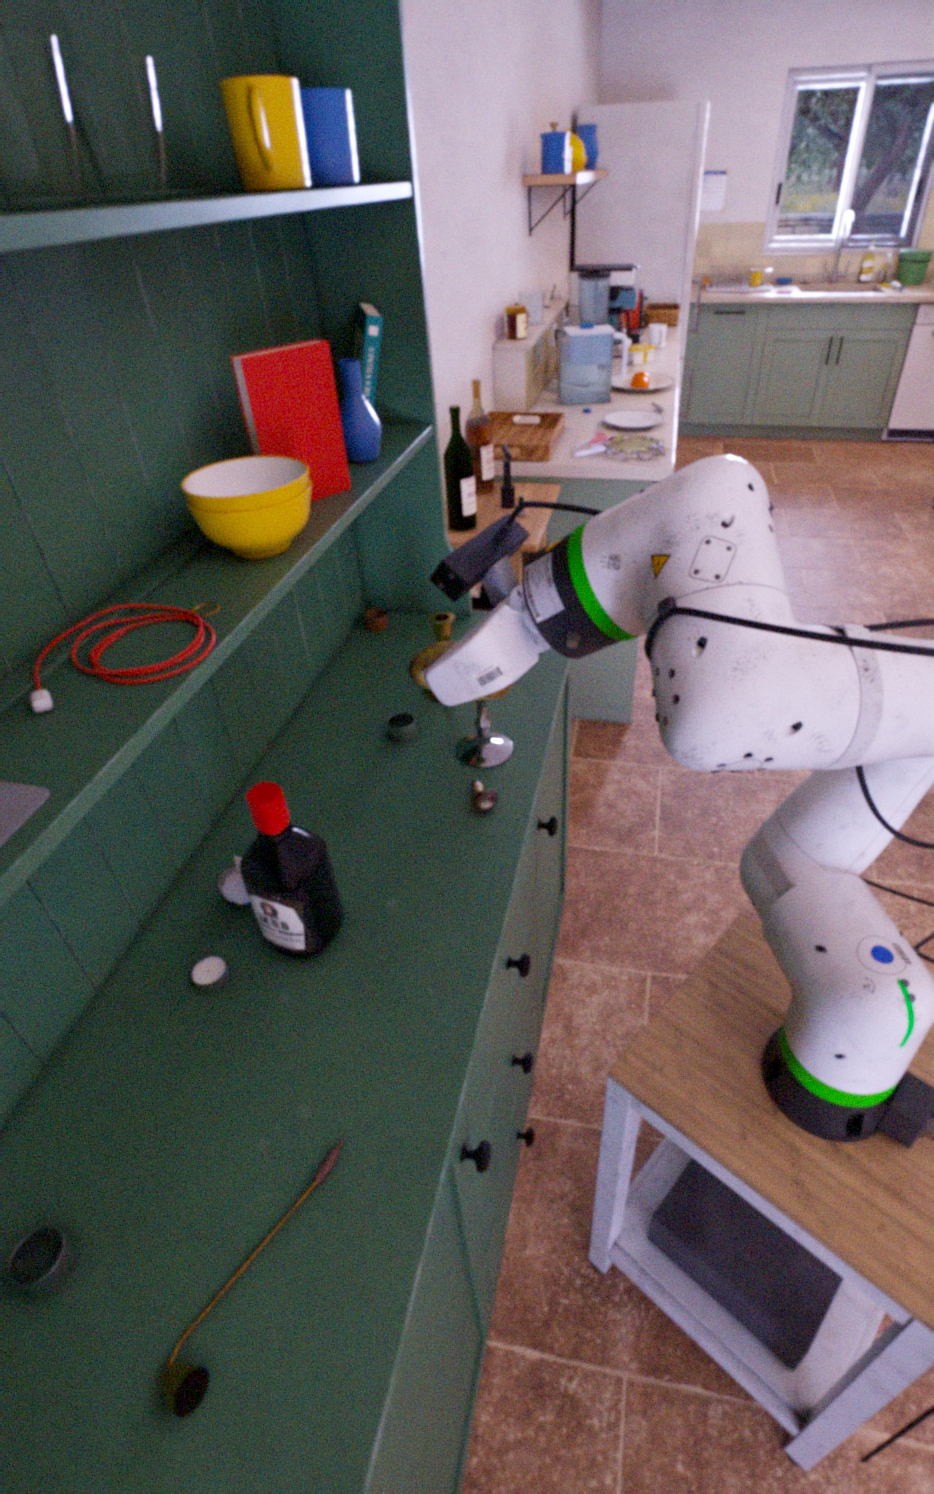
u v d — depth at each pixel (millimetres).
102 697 654
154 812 930
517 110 2576
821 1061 814
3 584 676
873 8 4277
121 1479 531
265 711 1185
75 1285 626
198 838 1030
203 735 1020
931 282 4970
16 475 678
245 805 1100
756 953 1079
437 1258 795
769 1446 1172
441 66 1772
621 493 2195
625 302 3468
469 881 969
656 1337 1287
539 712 1257
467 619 1519
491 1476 1157
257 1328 599
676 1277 1230
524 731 1217
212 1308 610
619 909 2033
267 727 1196
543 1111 1607
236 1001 840
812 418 5137
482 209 2254
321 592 1345
